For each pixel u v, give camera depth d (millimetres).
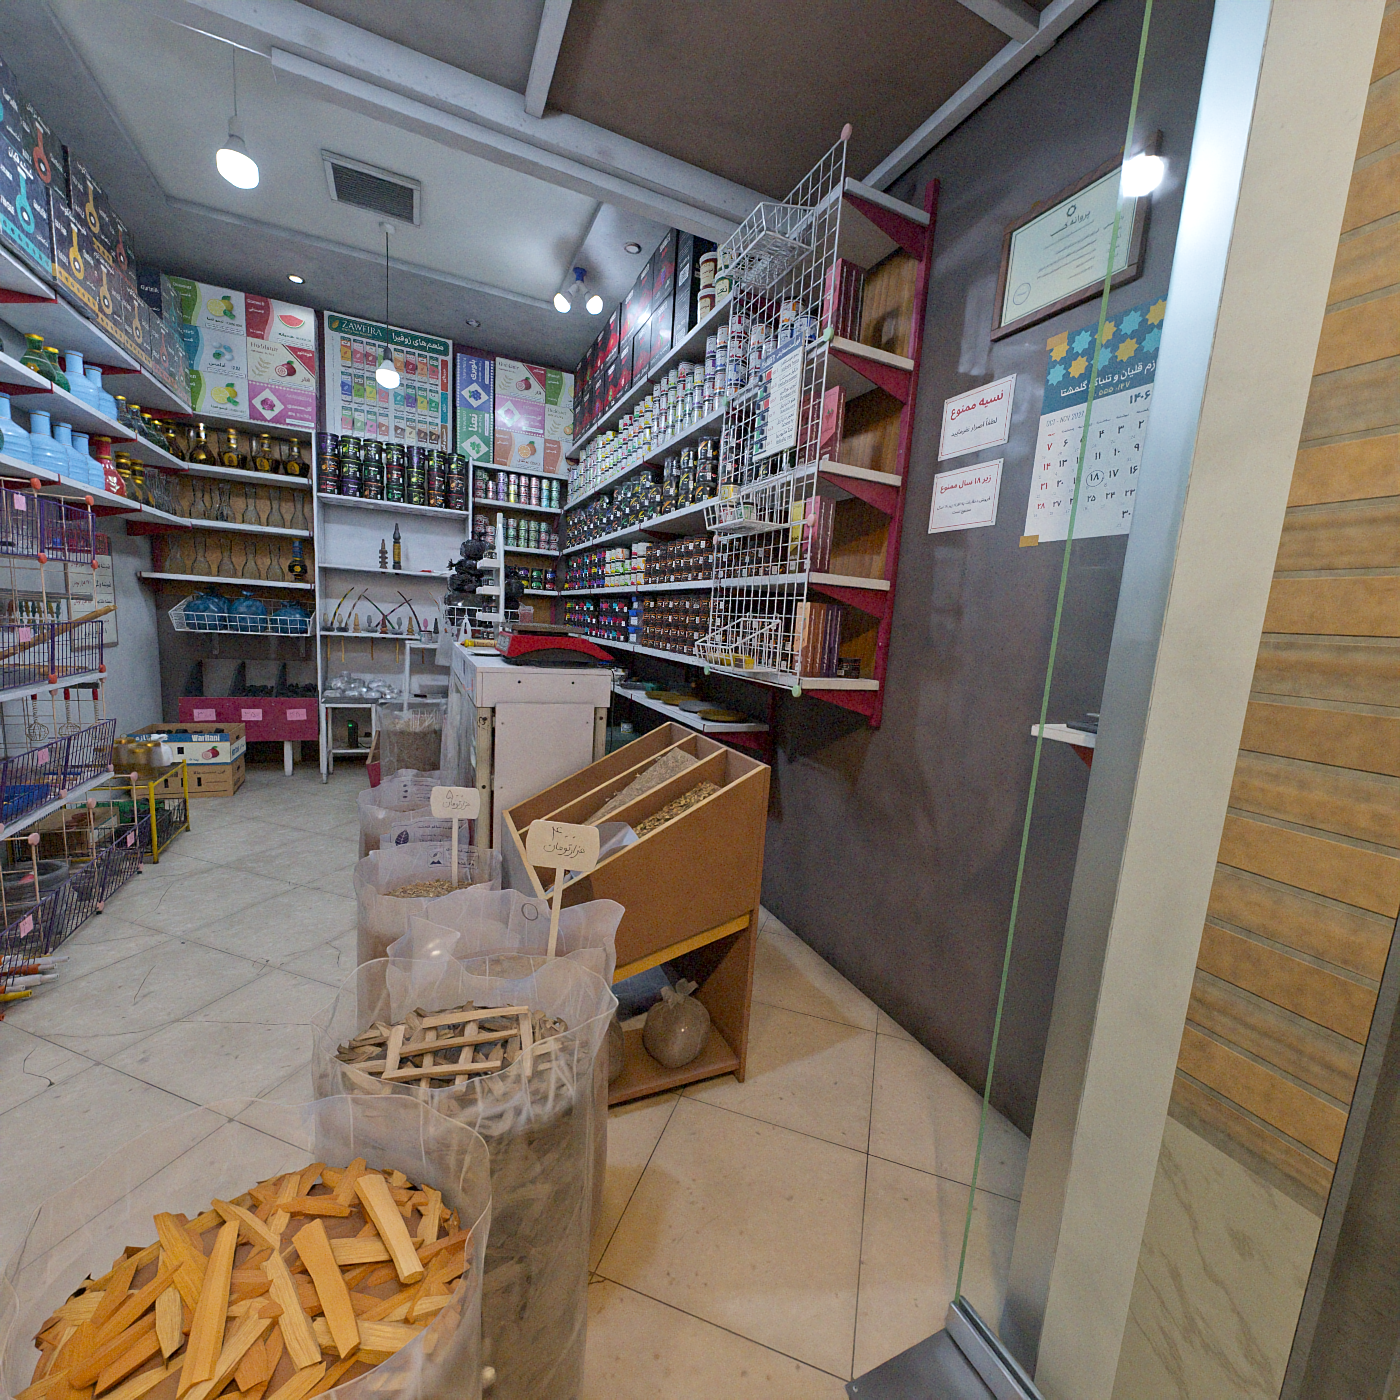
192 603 3570
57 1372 412
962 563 1593
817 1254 1125
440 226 2982
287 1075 1460
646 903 1339
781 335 1891
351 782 3813
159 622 3782
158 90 2277
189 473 3676
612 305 3550
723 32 1422
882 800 1866
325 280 3486
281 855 2683
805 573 1712
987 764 1524
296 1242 489
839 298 1640
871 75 1506
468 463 4137
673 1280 1064
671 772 1601
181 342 3344
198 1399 390
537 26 1438
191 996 1719
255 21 1393
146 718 3627
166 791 3281
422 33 1475
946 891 1642
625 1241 1125
